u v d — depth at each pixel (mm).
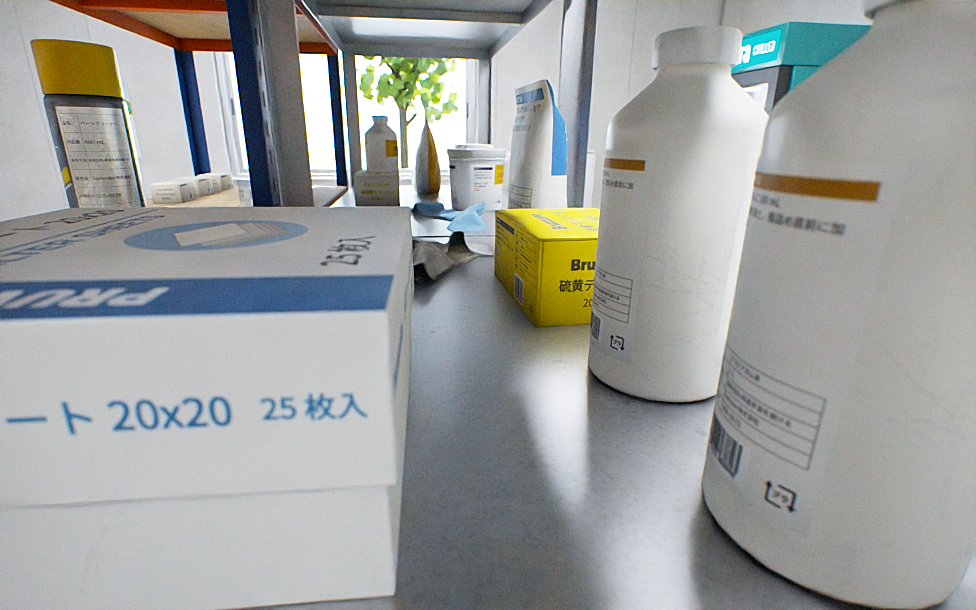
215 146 3205
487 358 364
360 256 200
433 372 342
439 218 998
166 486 148
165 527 156
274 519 159
